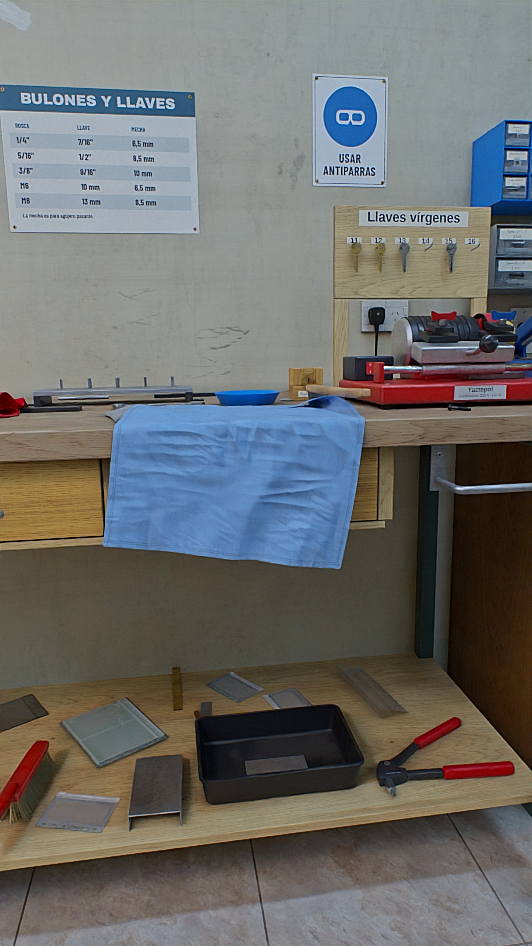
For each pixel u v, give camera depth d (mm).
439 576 1711
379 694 1499
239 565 1621
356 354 1566
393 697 1484
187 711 1442
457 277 1302
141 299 1467
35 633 1573
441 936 1081
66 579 1560
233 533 861
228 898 1165
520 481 1347
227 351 1518
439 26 1455
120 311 1464
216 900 1161
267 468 857
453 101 1490
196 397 1396
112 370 1486
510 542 1399
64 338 1457
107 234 1430
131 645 1616
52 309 1442
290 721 1337
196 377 1518
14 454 812
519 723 1396
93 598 1579
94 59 1362
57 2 1333
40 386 1468
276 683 1557
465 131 1507
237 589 1632
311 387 1111
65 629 1583
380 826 1334
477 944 1066
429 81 1474
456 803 1134
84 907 1151
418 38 1453
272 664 1685
